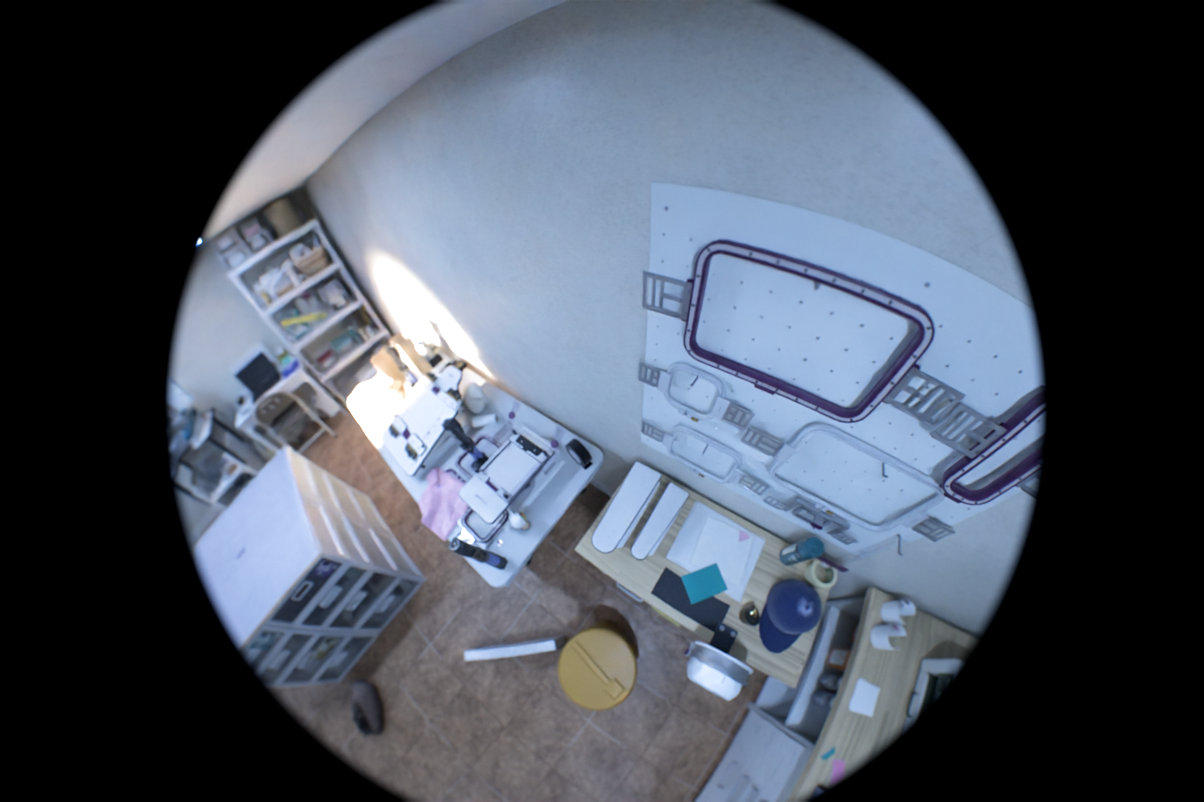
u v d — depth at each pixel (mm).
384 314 2588
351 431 2434
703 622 793
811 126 237
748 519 1015
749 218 351
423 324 1852
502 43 320
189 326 1267
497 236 738
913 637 616
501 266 830
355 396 1619
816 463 586
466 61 370
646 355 696
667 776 889
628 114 347
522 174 537
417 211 876
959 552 455
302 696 1002
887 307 282
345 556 1055
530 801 818
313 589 911
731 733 992
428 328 1838
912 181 206
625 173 427
